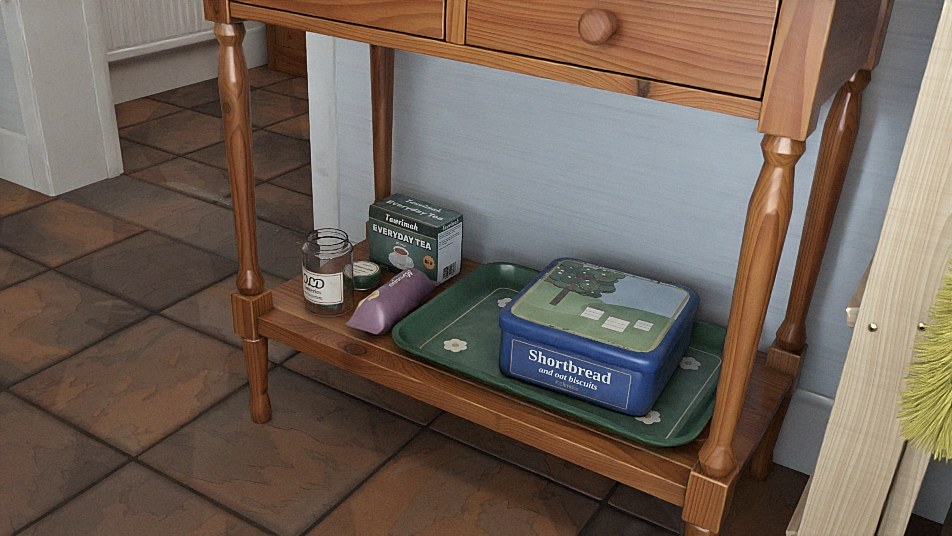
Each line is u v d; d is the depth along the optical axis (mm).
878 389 781
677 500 1028
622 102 1300
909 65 1084
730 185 1260
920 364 693
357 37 1018
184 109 2828
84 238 1974
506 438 1405
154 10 2817
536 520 1244
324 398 1479
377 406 1469
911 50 1077
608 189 1365
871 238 1185
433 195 1550
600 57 870
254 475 1302
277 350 1603
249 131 1199
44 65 2057
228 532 1199
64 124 2143
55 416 1409
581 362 1124
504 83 1393
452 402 1162
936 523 1274
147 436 1371
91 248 1932
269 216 2122
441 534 1212
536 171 1421
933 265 718
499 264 1436
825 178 1117
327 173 1655
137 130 2630
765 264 863
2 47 2060
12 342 1589
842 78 923
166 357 1567
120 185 2253
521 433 1118
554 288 1228
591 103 1327
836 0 740
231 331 1654
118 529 1195
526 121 1397
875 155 1143
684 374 1221
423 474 1320
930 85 671
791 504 1297
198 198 2201
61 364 1534
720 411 954
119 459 1321
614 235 1389
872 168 1151
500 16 911
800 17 758
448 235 1398
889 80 1102
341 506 1253
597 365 1114
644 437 1048
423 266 1410
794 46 769
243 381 1513
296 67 3213
